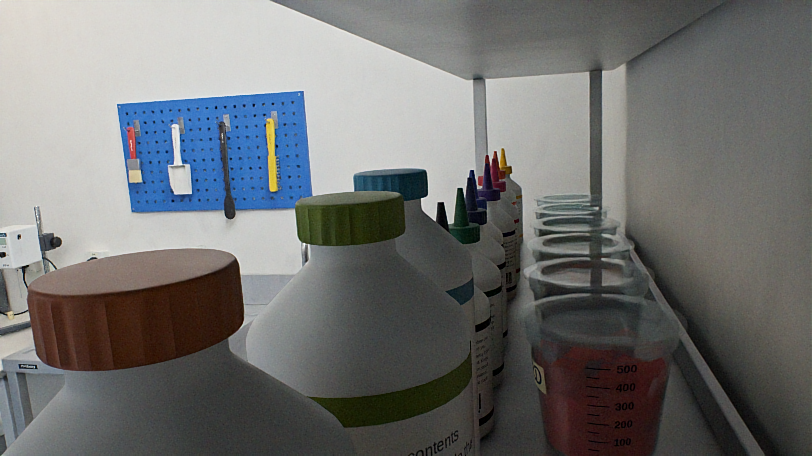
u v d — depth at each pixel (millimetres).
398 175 327
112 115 2356
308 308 218
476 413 358
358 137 2155
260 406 133
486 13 452
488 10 440
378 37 548
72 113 2393
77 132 2404
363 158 2166
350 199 231
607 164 1594
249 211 2303
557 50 756
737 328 518
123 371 119
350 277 221
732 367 534
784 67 407
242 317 136
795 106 391
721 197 559
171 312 117
